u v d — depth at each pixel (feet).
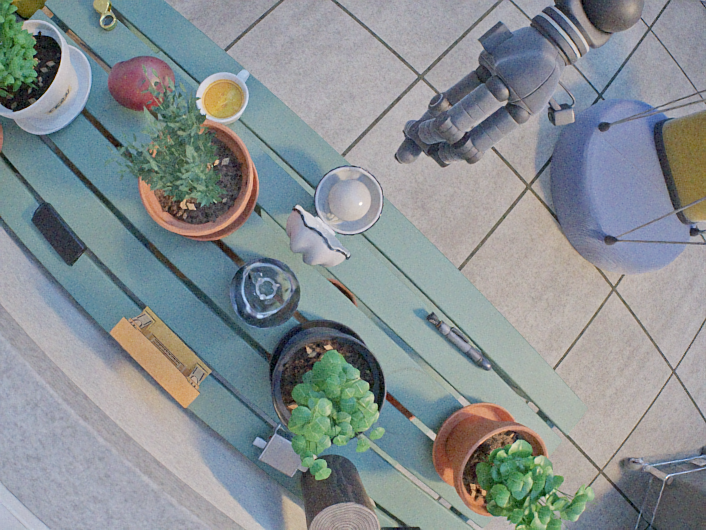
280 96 4.451
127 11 2.031
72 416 1.222
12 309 1.605
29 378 1.204
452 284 2.249
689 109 4.998
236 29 4.376
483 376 2.284
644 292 4.969
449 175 4.654
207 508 1.370
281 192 2.149
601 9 1.258
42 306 1.854
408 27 4.559
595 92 4.819
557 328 4.844
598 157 4.206
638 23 4.879
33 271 2.040
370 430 2.232
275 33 4.419
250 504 1.909
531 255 4.779
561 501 1.608
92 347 1.972
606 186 4.225
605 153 4.215
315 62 4.473
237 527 1.402
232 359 2.151
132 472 1.246
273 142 2.137
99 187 2.056
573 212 4.476
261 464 2.182
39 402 1.209
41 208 1.984
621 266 4.469
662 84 4.936
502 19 4.668
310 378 1.741
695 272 5.066
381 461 2.244
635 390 5.008
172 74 1.935
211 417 2.149
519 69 1.346
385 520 2.259
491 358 2.288
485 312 2.272
